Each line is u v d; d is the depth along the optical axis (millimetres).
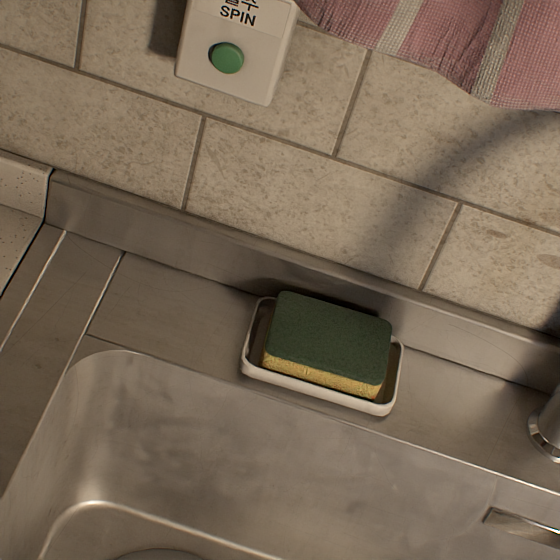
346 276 912
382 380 873
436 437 892
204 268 939
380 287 913
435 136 814
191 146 870
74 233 946
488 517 912
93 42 825
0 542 799
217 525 1001
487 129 800
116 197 911
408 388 919
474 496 905
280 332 879
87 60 837
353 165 848
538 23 417
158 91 842
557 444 899
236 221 912
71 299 900
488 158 817
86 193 911
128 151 888
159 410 919
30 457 816
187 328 908
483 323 913
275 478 943
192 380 888
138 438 947
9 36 839
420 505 926
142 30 809
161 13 796
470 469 886
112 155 894
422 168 836
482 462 886
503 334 914
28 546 907
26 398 828
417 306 914
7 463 789
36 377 843
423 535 950
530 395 945
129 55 826
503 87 438
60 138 894
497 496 899
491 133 802
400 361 915
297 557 1007
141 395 912
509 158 813
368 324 906
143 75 835
